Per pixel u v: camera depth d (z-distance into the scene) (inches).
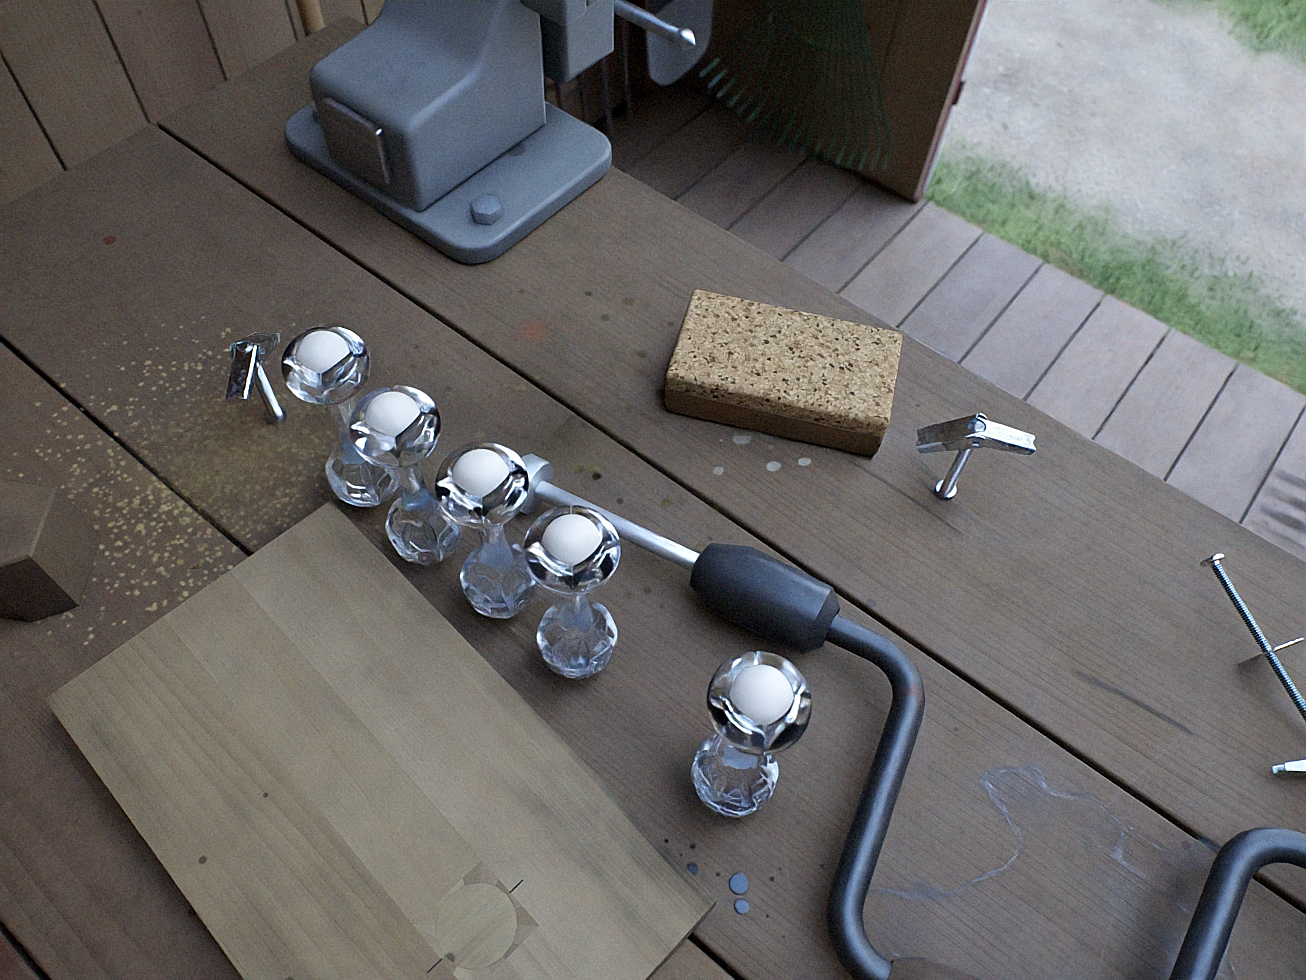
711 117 79.97
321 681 15.82
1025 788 15.98
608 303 21.44
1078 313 69.57
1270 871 15.40
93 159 23.37
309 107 23.81
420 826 14.65
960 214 74.92
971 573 18.11
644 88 80.15
